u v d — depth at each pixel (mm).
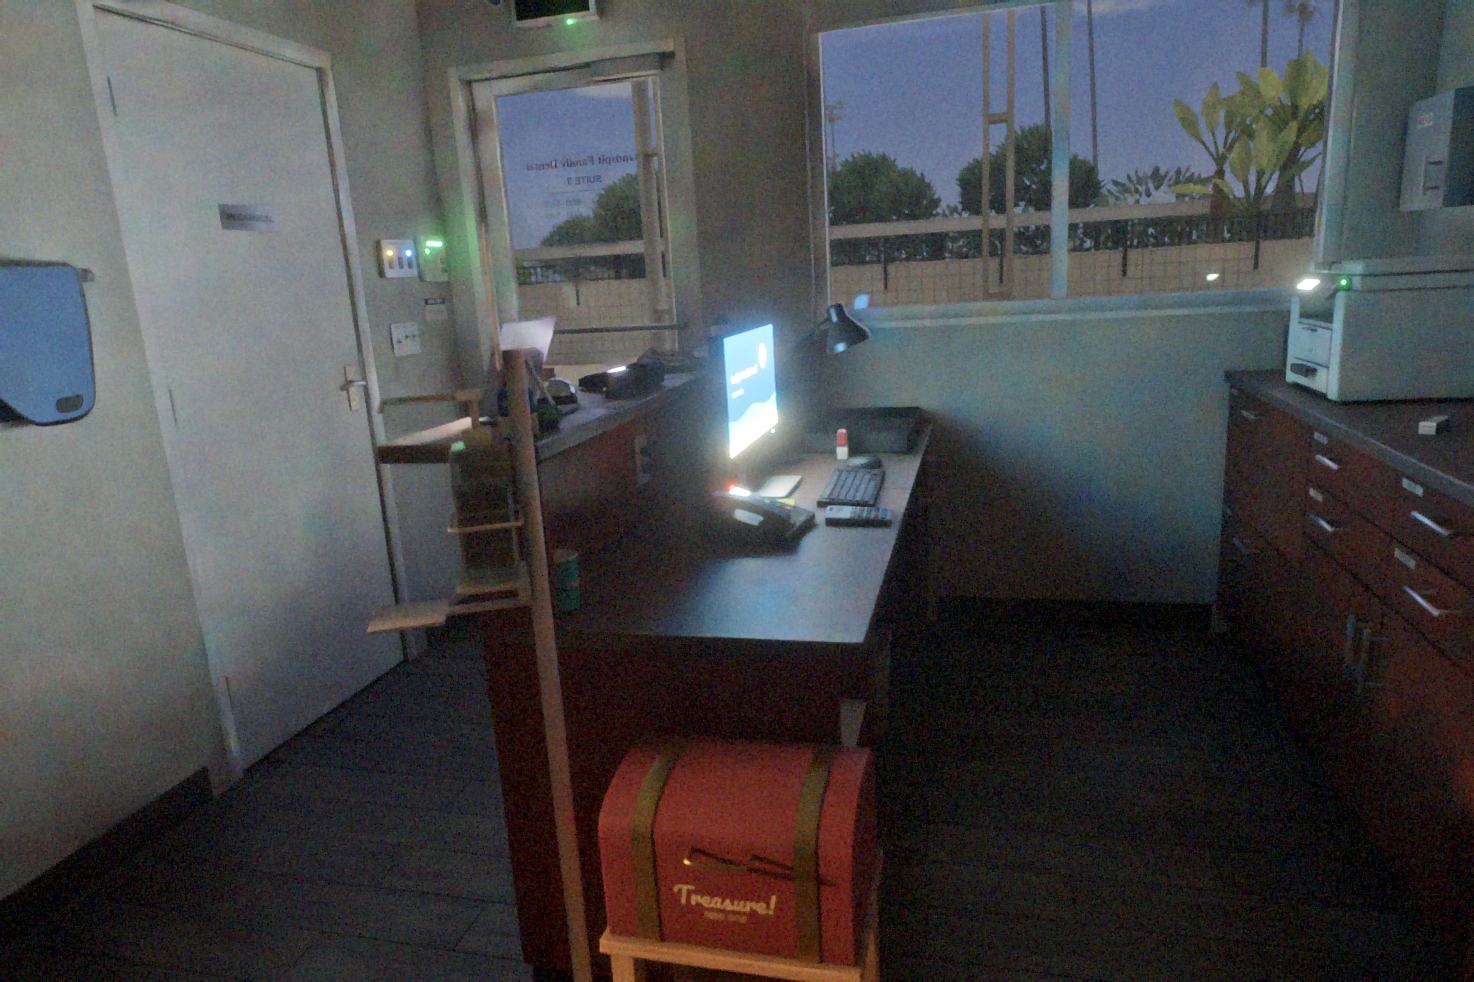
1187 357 3035
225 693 2562
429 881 2110
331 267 2996
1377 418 2079
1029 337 3143
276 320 2764
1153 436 3117
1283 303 2938
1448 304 2174
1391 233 2813
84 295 2044
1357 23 2737
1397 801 1781
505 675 1569
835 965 1207
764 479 2471
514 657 1556
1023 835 2146
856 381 3325
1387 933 1778
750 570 1766
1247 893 1911
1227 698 2734
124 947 1953
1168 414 3090
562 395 1891
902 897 1962
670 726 1511
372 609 3200
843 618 1497
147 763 2321
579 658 1524
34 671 2045
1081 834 2137
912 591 2956
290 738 2839
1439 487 1585
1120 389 3109
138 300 2295
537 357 1807
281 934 1964
